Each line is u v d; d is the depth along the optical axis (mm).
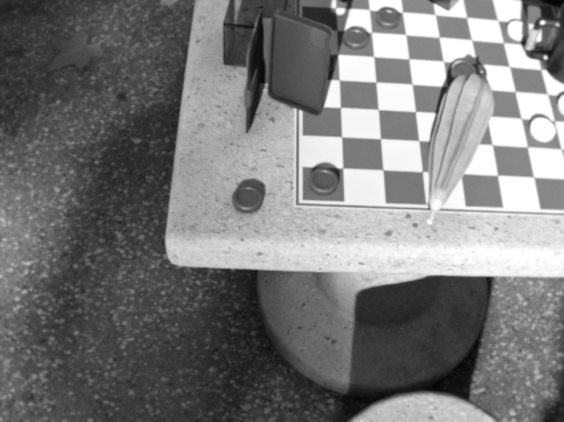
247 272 1771
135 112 2020
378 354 1592
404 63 1122
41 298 1706
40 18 2214
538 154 1040
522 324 1721
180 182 989
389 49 1137
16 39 2162
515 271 975
